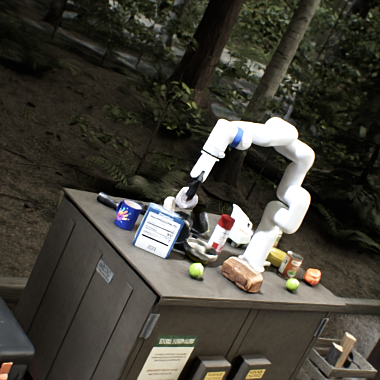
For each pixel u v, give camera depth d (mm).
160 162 6010
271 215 2802
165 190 5535
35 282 2852
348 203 8368
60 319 2671
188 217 2788
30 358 2230
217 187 7424
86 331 2530
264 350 2839
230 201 7269
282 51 7262
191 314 2426
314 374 4132
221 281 2576
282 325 2824
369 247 8364
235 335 2656
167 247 2525
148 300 2293
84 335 2536
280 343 2886
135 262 2380
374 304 6106
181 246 2745
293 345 2959
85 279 2577
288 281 2803
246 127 2562
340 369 4080
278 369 2986
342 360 4393
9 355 2168
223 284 2556
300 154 2658
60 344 2636
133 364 2373
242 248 3081
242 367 2720
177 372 2551
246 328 2676
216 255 2671
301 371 4217
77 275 2629
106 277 2485
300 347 3004
